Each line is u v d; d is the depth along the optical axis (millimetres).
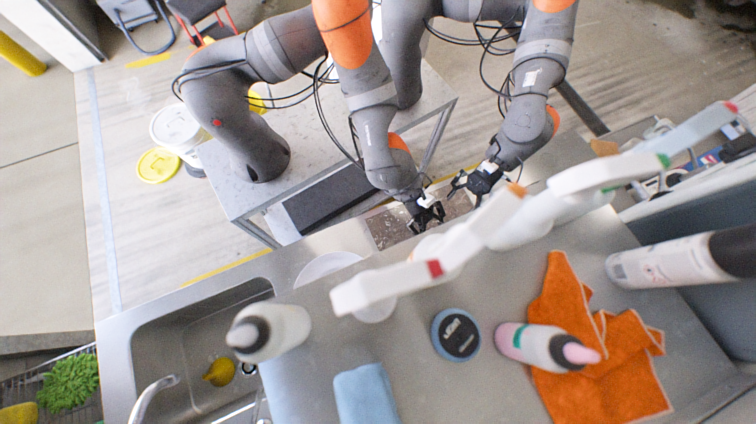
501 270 490
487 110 2343
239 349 275
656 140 311
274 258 991
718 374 436
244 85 766
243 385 1067
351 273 485
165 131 1684
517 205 252
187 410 1006
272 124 1168
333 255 941
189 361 1093
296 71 708
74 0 2447
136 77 2428
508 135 725
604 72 2512
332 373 431
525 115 688
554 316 451
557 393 420
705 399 416
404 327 456
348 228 1033
